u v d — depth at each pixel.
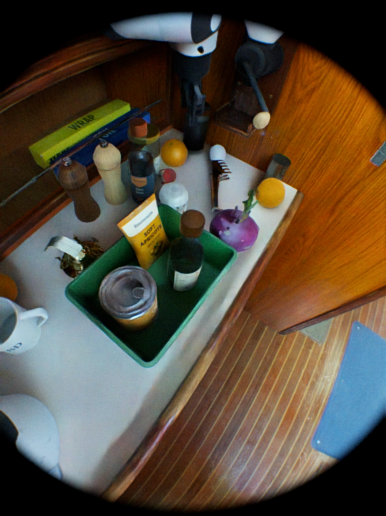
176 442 0.998
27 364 0.335
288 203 0.555
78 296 0.349
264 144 0.545
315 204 0.583
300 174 0.547
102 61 0.335
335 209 0.556
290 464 0.969
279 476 0.938
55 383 0.327
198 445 0.999
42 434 0.263
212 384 1.141
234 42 0.397
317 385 1.169
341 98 0.369
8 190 0.485
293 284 0.892
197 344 0.377
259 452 0.997
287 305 1.032
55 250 0.436
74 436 0.295
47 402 0.313
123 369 0.348
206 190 0.549
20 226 0.401
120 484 0.242
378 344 1.301
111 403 0.323
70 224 0.469
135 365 0.353
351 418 1.081
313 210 0.600
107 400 0.325
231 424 1.055
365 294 0.694
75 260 0.375
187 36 0.250
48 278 0.408
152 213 0.363
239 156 0.614
